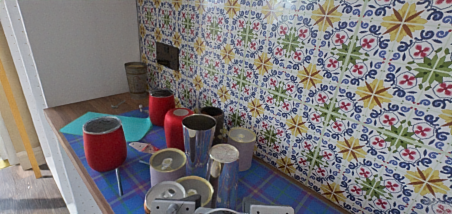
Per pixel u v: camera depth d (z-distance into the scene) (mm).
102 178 492
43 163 1748
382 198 423
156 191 295
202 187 382
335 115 445
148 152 590
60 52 738
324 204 487
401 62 352
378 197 428
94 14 774
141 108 801
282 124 539
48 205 1414
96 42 809
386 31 355
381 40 363
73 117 723
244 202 263
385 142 396
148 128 697
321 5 412
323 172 495
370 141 412
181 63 764
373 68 380
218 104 684
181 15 699
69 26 732
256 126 599
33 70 989
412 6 327
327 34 417
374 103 392
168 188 300
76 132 643
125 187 475
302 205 478
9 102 1394
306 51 453
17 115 1439
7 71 1419
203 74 698
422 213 384
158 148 614
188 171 536
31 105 1498
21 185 1536
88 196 984
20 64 1383
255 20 517
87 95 850
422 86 342
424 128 353
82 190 953
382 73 373
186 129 473
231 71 611
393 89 368
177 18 717
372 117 400
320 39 428
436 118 340
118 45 872
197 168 521
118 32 855
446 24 308
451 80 318
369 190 436
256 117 591
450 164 342
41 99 1049
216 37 618
